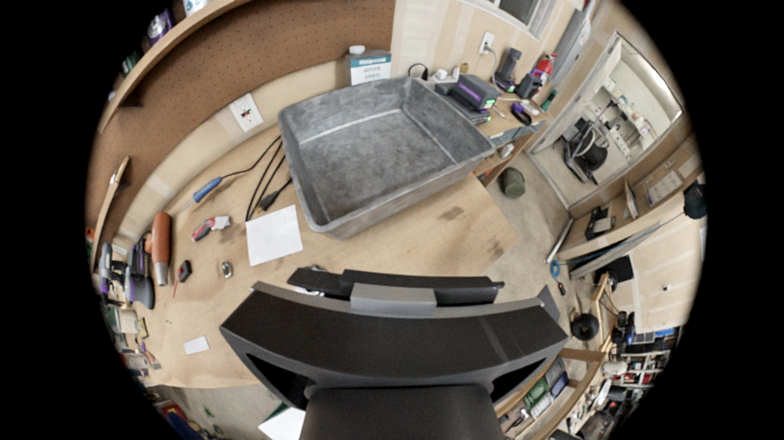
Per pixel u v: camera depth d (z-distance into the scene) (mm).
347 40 305
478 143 325
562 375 432
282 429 143
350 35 294
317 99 316
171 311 157
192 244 253
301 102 300
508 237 343
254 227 299
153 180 183
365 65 341
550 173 1759
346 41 307
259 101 333
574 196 1680
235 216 302
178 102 135
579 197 1696
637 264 602
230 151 375
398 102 443
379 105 422
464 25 368
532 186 1608
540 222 1431
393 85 385
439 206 357
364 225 291
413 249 317
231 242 278
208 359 148
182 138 208
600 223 869
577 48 407
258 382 167
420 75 548
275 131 411
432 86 544
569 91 899
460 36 416
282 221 312
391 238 321
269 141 394
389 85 379
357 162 376
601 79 616
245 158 367
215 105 232
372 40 334
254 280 258
